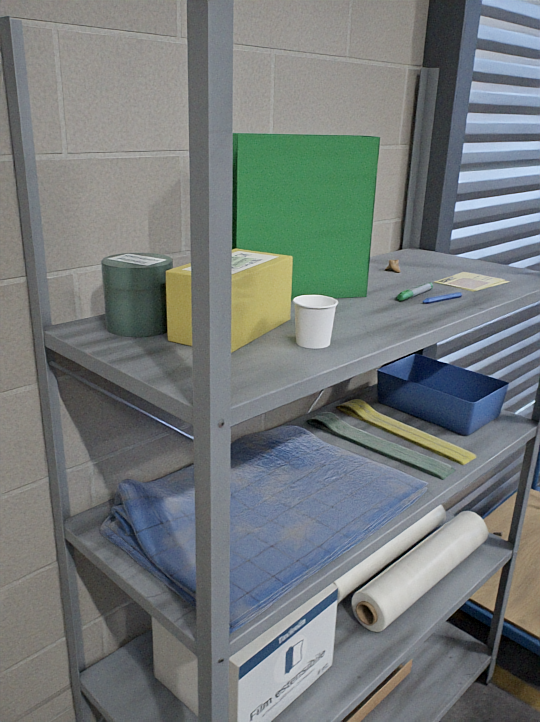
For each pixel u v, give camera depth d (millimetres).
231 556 1150
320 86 1495
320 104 1511
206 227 735
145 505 1223
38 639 1358
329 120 1548
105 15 1090
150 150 1223
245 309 1045
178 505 1276
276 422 1726
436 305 1325
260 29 1328
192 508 1278
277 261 1118
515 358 2572
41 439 1230
